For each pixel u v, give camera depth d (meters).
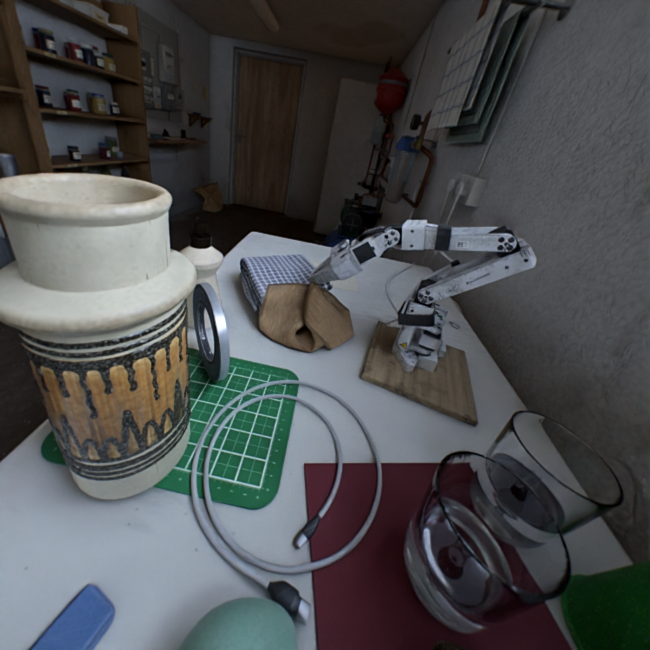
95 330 0.152
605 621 0.204
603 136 0.505
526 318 0.597
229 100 3.831
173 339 0.205
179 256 0.224
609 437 0.399
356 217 2.066
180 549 0.223
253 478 0.275
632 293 0.407
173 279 0.191
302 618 0.195
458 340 0.560
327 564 0.226
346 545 0.238
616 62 0.509
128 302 0.162
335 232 2.427
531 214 0.646
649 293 0.387
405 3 1.968
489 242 0.339
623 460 0.377
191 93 3.399
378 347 0.478
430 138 1.551
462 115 0.960
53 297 0.151
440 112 0.981
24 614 0.184
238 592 0.208
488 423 0.387
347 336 0.483
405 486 0.292
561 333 0.508
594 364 0.440
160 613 0.193
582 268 0.493
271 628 0.164
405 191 1.867
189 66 3.250
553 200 0.590
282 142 4.077
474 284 0.363
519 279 0.642
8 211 0.132
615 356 0.412
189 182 3.772
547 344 0.532
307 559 0.231
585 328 0.466
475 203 0.889
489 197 0.837
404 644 0.198
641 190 0.424
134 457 0.220
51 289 0.153
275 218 4.217
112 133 2.379
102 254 0.152
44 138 1.477
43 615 0.184
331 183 3.509
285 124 3.971
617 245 0.442
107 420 0.192
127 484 0.230
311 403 0.367
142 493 0.252
